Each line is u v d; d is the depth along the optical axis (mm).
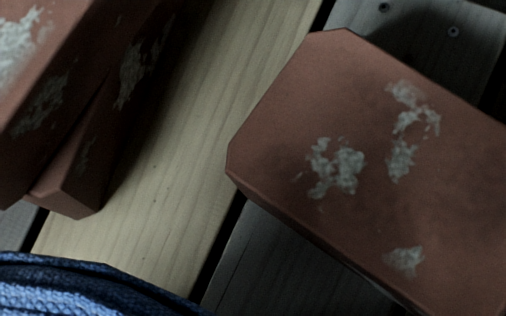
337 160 492
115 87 539
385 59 500
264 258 546
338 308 532
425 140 486
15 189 506
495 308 461
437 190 479
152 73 579
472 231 472
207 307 545
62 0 476
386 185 484
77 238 569
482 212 473
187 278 551
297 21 575
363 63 501
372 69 500
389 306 527
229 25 582
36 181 519
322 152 494
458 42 554
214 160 564
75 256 566
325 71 504
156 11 557
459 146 482
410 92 493
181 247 556
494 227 470
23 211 579
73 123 520
